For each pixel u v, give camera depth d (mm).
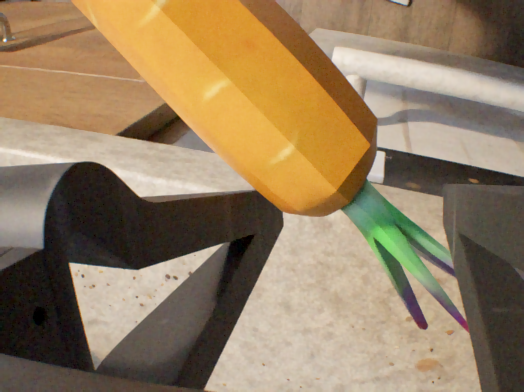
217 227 89
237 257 100
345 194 90
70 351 54
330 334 212
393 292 194
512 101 322
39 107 326
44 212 51
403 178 280
